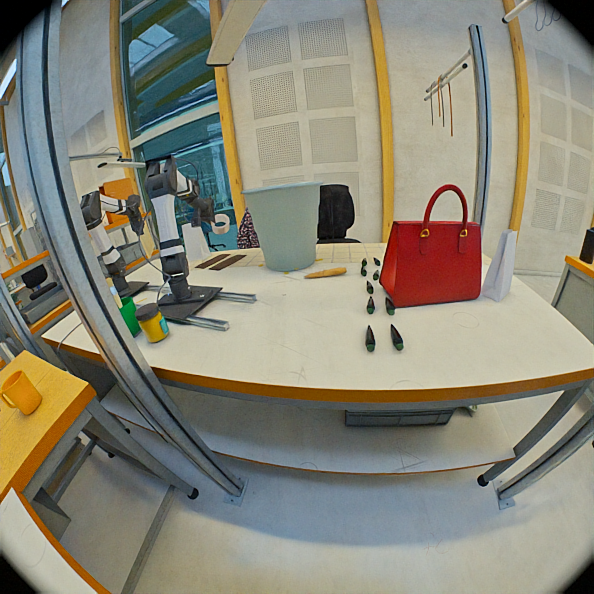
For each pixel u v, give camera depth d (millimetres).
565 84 843
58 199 208
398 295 549
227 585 435
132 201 889
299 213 741
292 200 703
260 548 573
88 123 2055
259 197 706
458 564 391
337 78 1649
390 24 1195
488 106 635
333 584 439
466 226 477
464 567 372
